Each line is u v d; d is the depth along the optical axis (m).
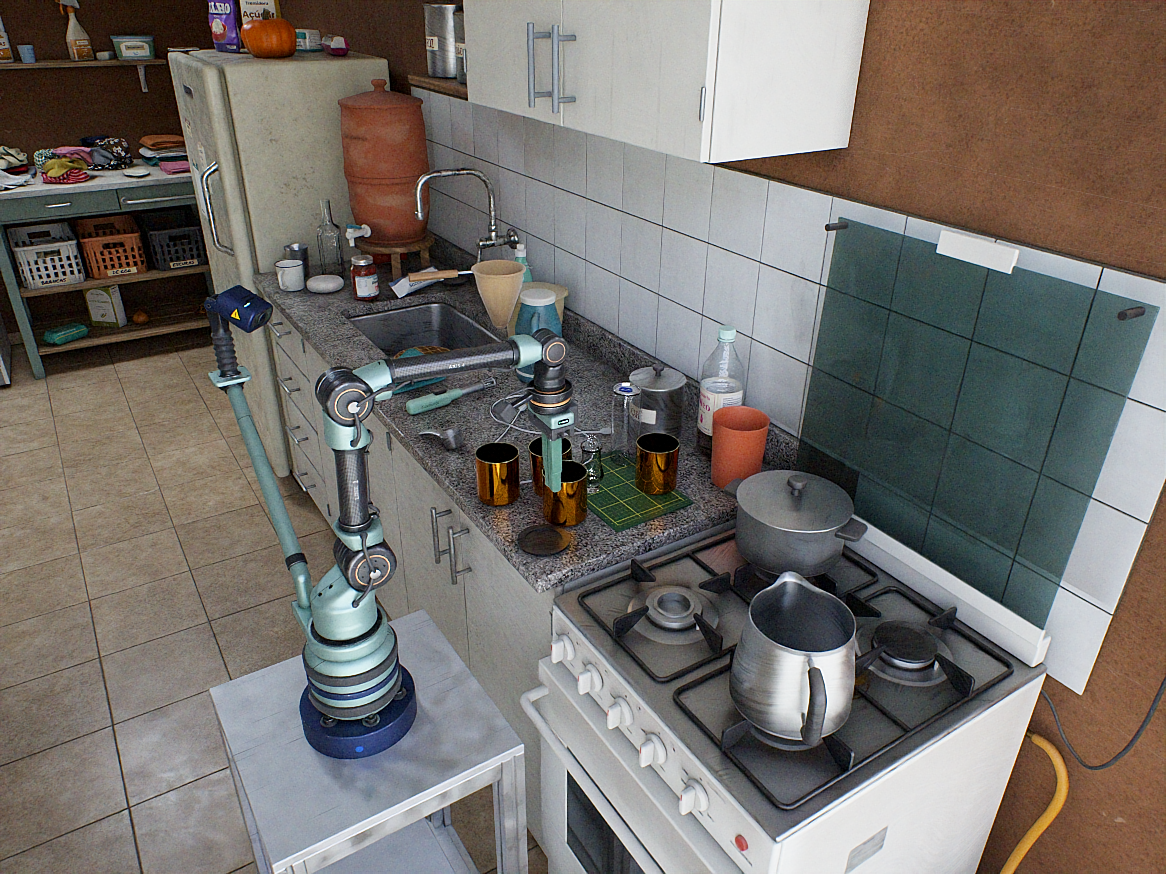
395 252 2.610
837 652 1.032
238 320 1.391
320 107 2.712
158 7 4.239
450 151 2.652
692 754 1.119
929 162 1.269
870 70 1.316
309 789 1.238
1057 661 1.285
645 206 1.874
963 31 1.176
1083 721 1.281
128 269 4.197
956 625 1.331
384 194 2.531
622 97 1.355
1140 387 1.086
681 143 1.262
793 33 1.231
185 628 2.568
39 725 2.230
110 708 2.288
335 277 2.646
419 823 1.699
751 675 1.076
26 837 1.942
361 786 1.244
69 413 3.809
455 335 2.618
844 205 1.412
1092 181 1.081
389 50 2.881
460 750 1.304
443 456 1.729
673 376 1.768
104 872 1.869
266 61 2.619
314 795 1.229
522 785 1.356
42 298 4.479
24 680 2.371
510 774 1.328
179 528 3.029
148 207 4.080
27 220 3.841
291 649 2.494
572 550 1.450
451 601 1.925
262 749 1.301
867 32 1.304
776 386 1.659
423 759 1.288
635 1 1.271
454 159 2.640
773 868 1.022
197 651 2.482
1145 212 1.038
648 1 1.246
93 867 1.879
